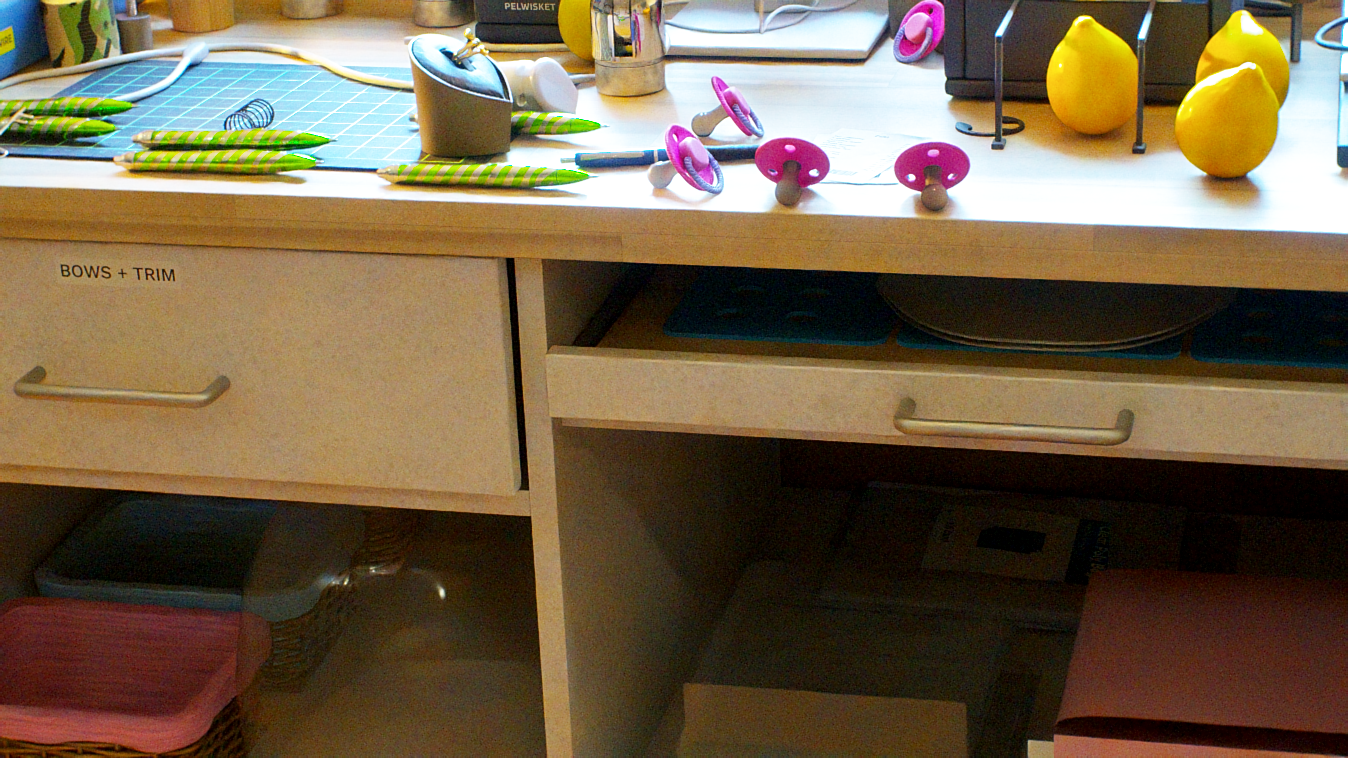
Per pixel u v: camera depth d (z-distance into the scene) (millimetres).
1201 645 1831
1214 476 2250
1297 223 1462
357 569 2256
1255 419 1509
